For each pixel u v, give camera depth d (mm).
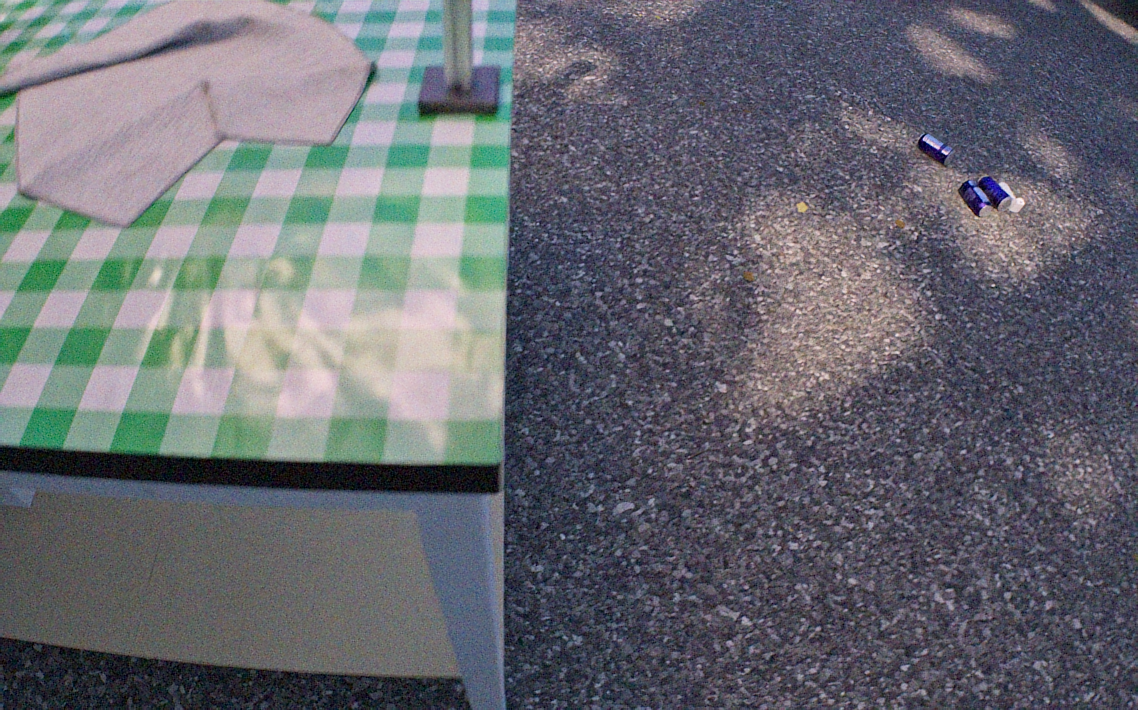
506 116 525
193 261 406
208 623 861
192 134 490
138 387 344
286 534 960
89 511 940
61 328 365
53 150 473
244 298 390
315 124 503
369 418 346
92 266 398
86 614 840
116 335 365
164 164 465
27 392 334
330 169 471
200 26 574
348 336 378
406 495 380
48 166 443
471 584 486
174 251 411
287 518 976
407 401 355
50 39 599
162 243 415
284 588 908
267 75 531
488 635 584
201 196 446
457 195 460
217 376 354
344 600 907
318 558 942
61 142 480
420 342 380
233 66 558
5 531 896
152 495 376
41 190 436
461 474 343
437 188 464
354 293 399
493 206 455
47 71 533
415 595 923
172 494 375
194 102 511
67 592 855
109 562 894
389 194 457
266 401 347
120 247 410
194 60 564
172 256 408
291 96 520
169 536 934
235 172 464
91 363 351
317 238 426
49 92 529
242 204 443
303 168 470
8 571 857
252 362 362
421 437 342
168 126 492
